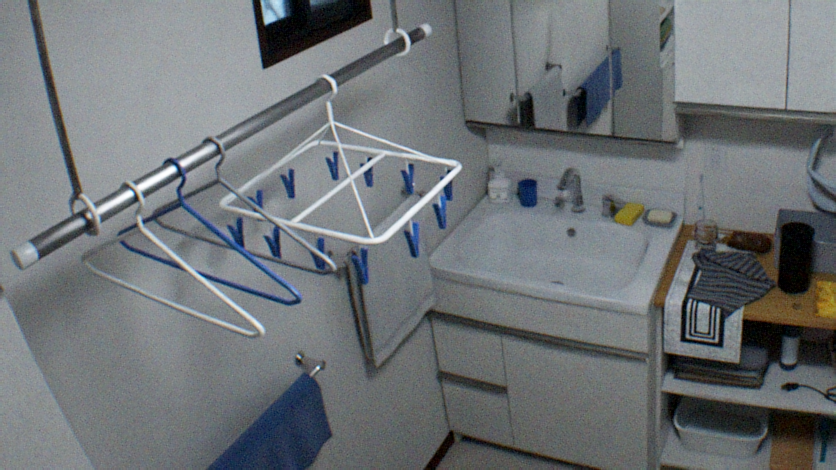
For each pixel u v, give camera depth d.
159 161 1.334
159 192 1.332
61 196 1.110
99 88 1.199
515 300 2.213
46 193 1.080
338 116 1.896
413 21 2.237
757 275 2.176
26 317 1.004
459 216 2.561
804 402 2.114
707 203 2.508
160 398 1.285
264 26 1.611
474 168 2.663
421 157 1.432
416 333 2.286
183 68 1.396
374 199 2.060
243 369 1.533
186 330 1.377
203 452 1.379
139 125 1.288
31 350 1.000
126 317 1.229
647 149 2.529
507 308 2.233
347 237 1.146
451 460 2.427
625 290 2.125
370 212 2.041
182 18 1.390
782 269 2.107
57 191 1.103
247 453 1.392
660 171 2.533
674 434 2.445
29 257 0.704
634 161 2.557
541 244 2.587
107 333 1.179
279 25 1.747
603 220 2.527
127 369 1.213
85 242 1.153
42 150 1.077
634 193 2.564
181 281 1.375
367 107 2.021
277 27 1.740
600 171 2.613
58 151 1.110
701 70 2.145
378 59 1.412
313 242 1.798
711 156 2.451
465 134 2.588
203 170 1.447
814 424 2.407
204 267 1.440
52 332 1.055
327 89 1.265
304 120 1.764
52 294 1.069
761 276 2.170
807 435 2.355
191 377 1.377
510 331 2.235
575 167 2.643
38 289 1.040
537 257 2.568
